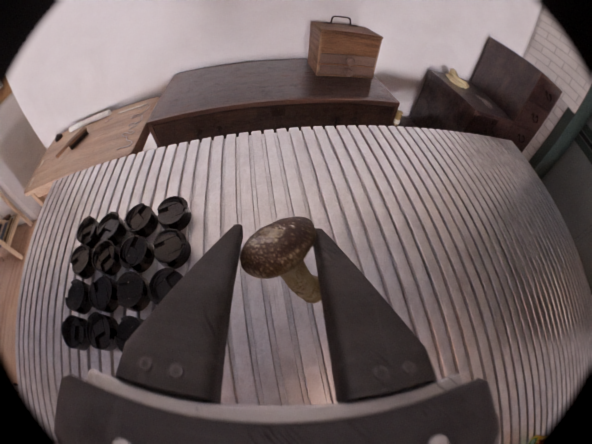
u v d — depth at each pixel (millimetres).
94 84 725
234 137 550
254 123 750
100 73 694
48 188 667
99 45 570
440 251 407
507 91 804
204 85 760
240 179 476
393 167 525
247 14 710
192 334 58
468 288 365
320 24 696
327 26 679
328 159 520
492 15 614
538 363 255
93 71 664
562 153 910
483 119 831
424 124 1202
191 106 671
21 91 448
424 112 1171
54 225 385
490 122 848
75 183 466
